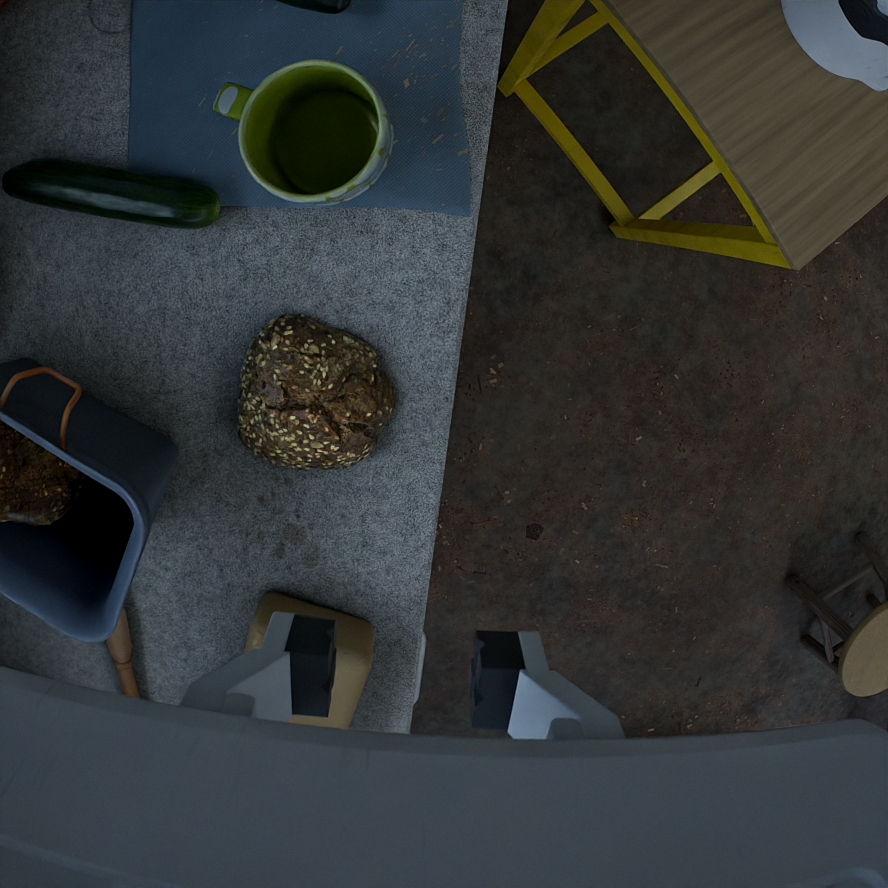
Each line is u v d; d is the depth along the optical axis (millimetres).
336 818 84
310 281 475
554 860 80
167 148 435
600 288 1332
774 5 516
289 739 98
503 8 414
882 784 91
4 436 448
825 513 1521
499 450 1436
